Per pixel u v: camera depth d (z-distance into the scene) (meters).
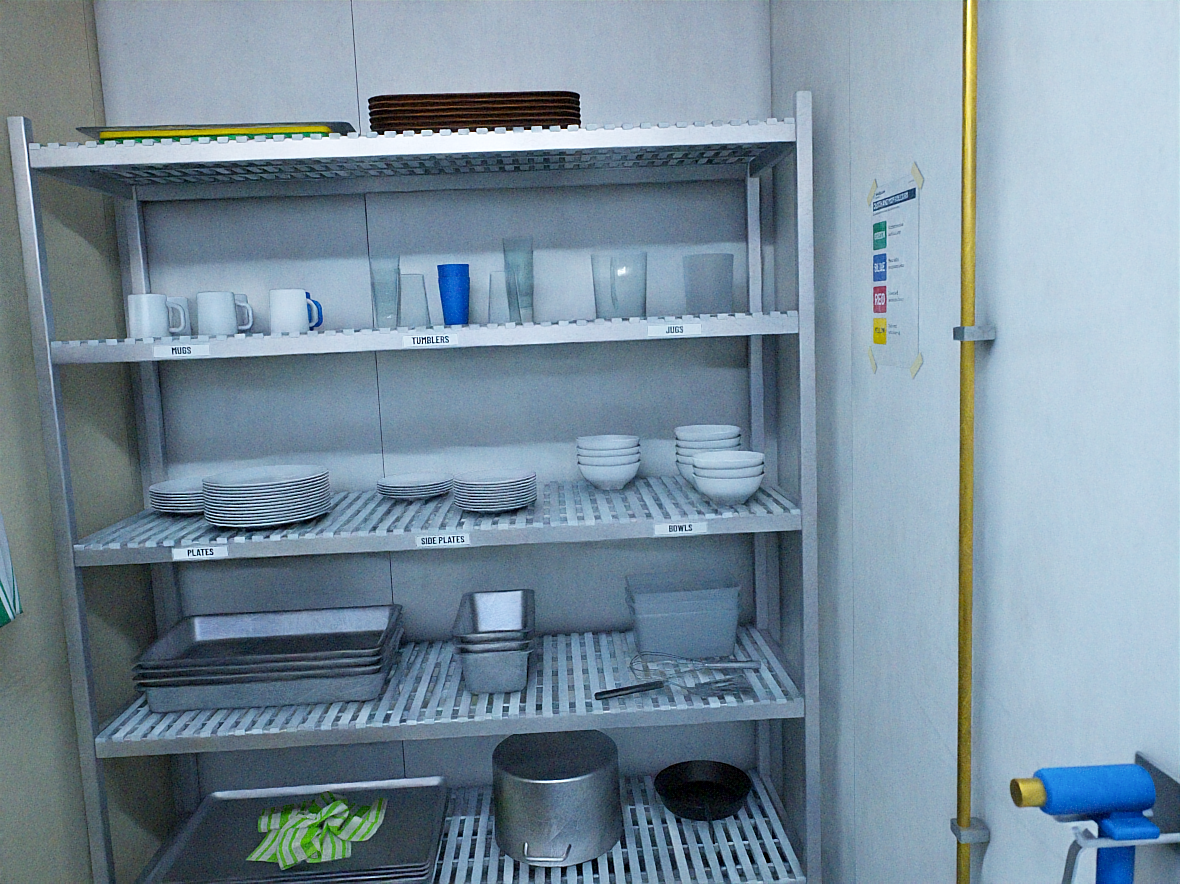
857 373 1.734
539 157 2.032
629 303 2.330
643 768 2.480
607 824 2.121
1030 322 1.102
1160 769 0.887
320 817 2.197
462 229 2.291
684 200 2.306
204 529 1.943
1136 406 0.909
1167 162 0.848
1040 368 1.085
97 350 1.803
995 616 1.226
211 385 2.310
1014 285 1.136
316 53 2.227
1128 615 0.938
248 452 2.334
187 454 2.328
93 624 2.059
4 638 1.729
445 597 2.401
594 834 2.093
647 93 2.271
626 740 2.468
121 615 2.192
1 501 1.740
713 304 2.085
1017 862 1.197
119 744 1.899
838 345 1.840
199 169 2.005
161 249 2.266
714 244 2.322
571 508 2.002
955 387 1.315
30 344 1.861
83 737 1.890
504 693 2.050
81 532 2.026
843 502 1.855
